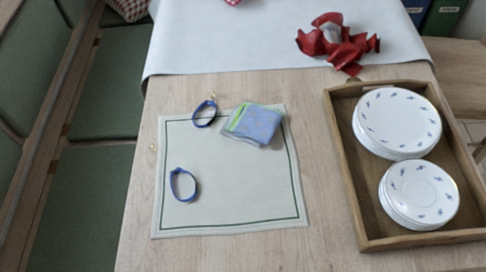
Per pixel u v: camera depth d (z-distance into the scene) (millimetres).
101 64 1435
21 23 1069
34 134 1174
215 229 685
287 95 877
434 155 733
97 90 1345
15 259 999
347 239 653
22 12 1083
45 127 1300
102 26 1622
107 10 1674
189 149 802
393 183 651
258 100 874
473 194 668
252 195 722
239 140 805
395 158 706
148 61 996
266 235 670
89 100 1316
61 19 1318
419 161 668
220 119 847
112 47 1496
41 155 1223
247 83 912
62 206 1056
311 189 720
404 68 903
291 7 1092
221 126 834
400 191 647
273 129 785
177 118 860
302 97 869
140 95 1309
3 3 1004
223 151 792
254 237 670
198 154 792
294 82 902
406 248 632
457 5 1691
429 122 728
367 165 732
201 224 693
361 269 618
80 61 1513
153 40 1046
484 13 1613
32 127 1118
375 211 671
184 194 735
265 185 733
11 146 1007
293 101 864
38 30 1163
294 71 925
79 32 1615
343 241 651
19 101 1053
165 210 717
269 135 773
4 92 984
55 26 1274
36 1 1151
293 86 894
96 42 1582
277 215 692
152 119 865
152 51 1009
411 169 667
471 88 1221
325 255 639
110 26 1623
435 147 744
